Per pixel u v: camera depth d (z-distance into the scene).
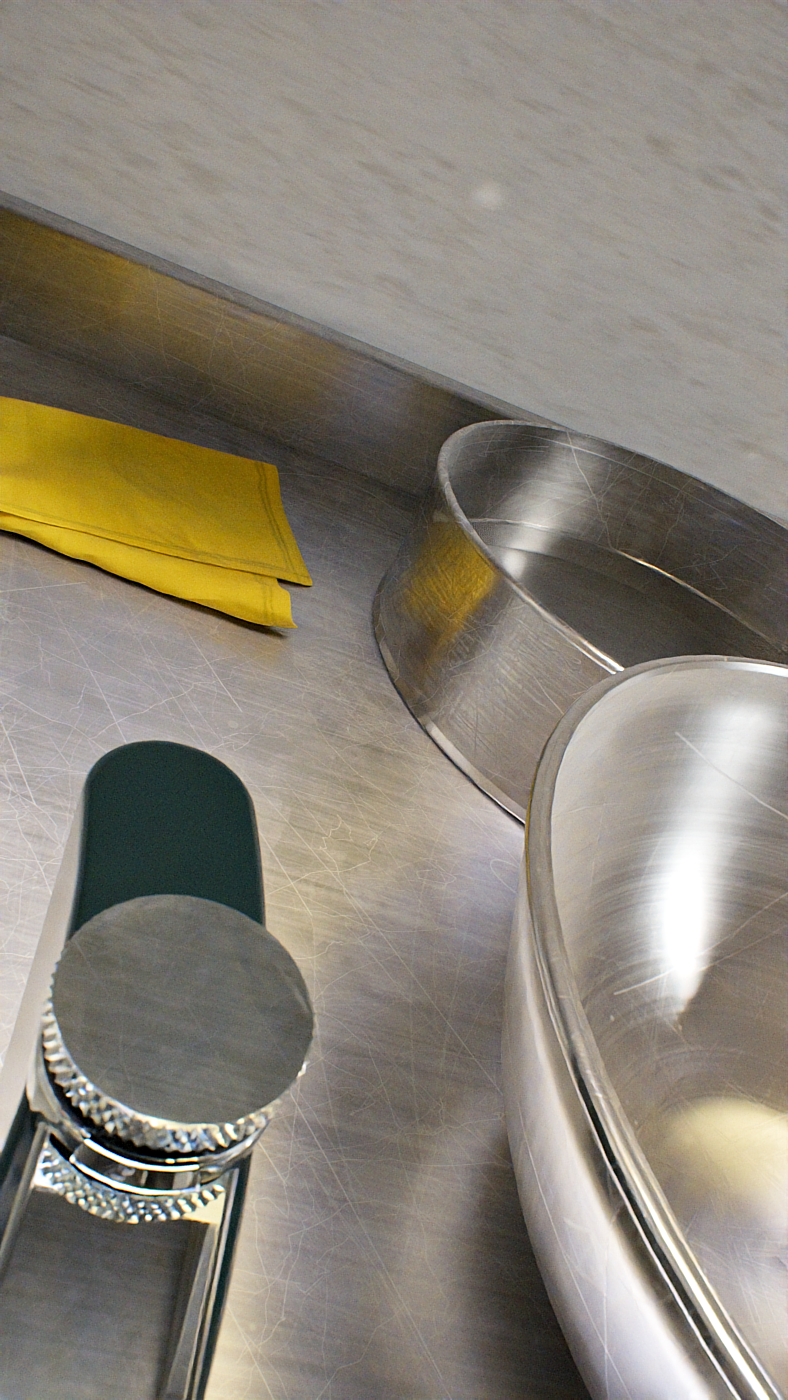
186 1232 0.074
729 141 0.439
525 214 0.459
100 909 0.100
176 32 0.420
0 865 0.241
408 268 0.474
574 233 0.463
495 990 0.273
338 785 0.314
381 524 0.476
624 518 0.514
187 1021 0.078
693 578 0.523
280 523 0.432
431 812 0.322
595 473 0.496
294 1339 0.185
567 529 0.515
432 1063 0.246
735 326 0.487
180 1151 0.077
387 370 0.480
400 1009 0.255
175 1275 0.071
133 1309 0.068
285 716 0.331
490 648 0.329
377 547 0.455
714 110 0.432
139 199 0.459
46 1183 0.072
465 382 0.507
